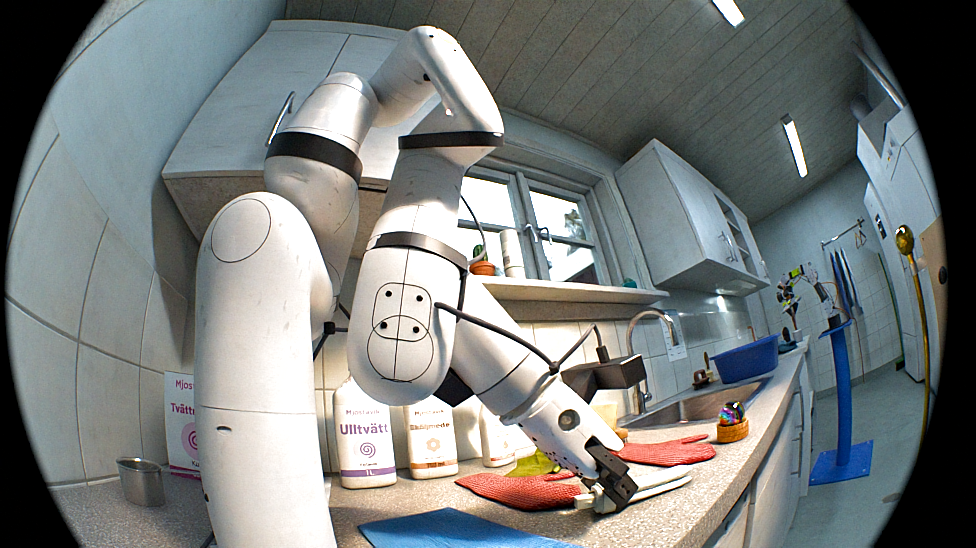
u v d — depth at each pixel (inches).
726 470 9.16
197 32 9.44
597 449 9.24
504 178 53.29
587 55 41.27
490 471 21.79
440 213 11.18
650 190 52.43
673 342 31.92
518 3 31.66
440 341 7.86
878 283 37.24
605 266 56.50
